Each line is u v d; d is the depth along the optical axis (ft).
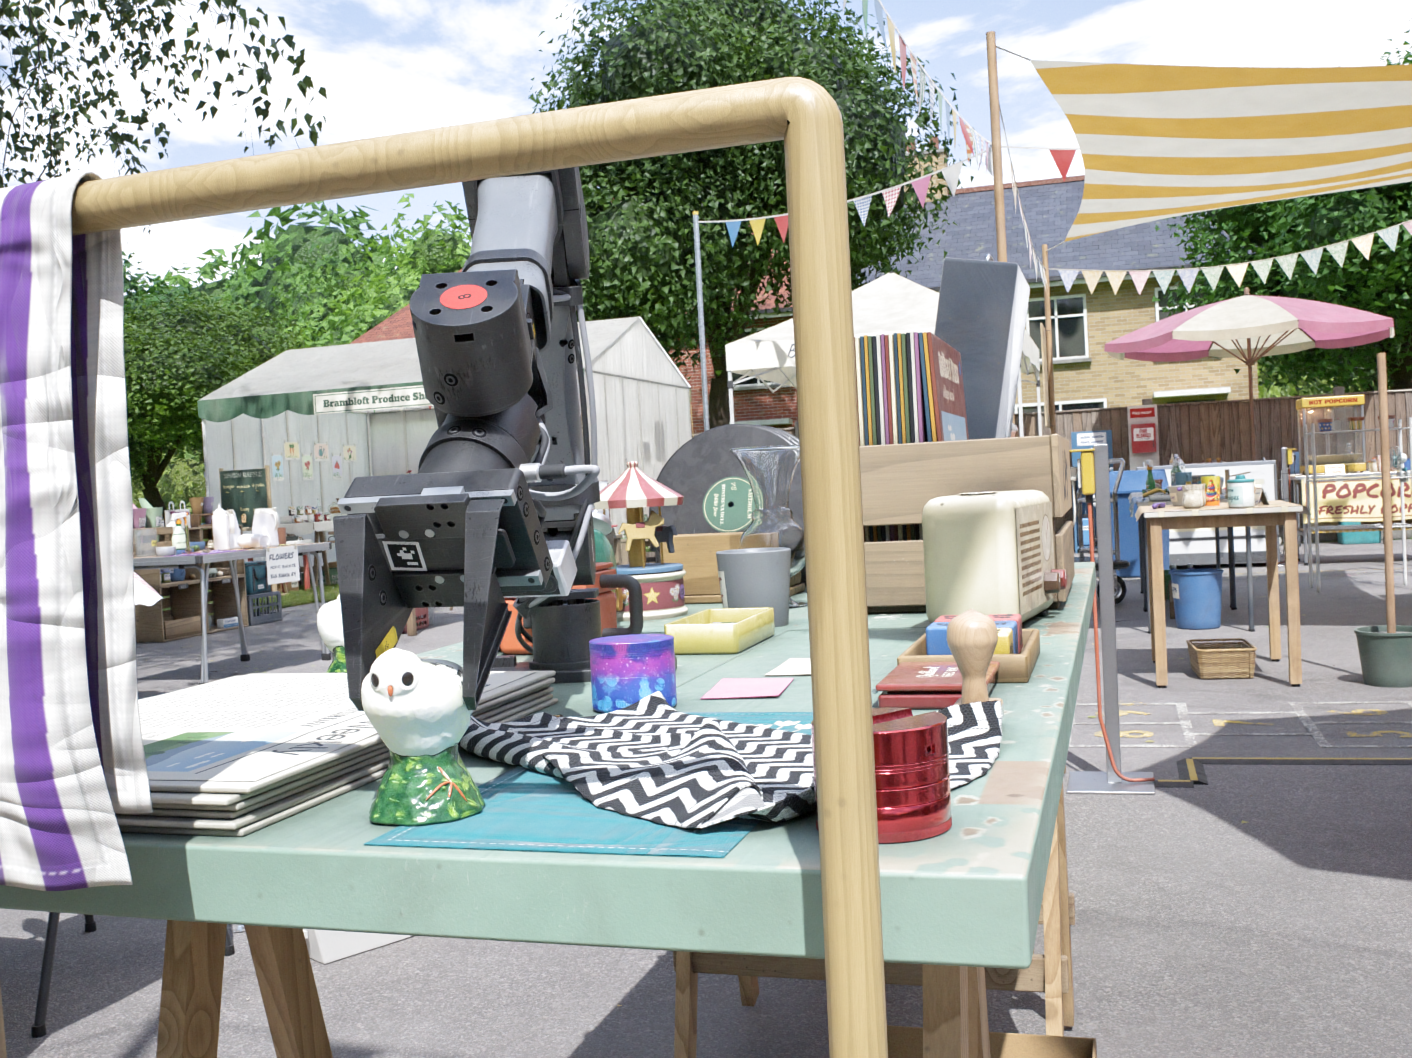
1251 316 41.500
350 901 2.076
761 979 8.178
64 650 1.915
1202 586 23.671
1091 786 12.527
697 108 1.615
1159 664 17.862
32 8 26.290
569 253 3.466
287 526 48.040
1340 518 35.610
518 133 1.685
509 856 2.000
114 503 1.973
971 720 2.634
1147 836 10.833
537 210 3.138
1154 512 17.725
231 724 2.835
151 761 2.450
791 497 6.245
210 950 3.174
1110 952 8.296
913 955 1.819
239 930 9.597
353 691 2.284
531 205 3.148
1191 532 36.884
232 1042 7.590
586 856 1.976
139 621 31.604
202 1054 3.128
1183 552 36.970
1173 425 46.517
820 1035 7.299
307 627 33.483
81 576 1.915
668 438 48.355
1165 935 8.535
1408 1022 6.992
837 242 1.585
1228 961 8.023
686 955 6.608
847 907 1.604
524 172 1.728
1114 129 21.813
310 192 1.794
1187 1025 7.143
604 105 1.667
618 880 1.942
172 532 24.288
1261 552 36.359
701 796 2.158
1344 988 7.500
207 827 2.195
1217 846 10.434
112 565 1.975
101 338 1.970
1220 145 22.040
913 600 5.135
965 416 6.094
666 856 1.954
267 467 44.864
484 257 2.956
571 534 3.694
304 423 50.841
